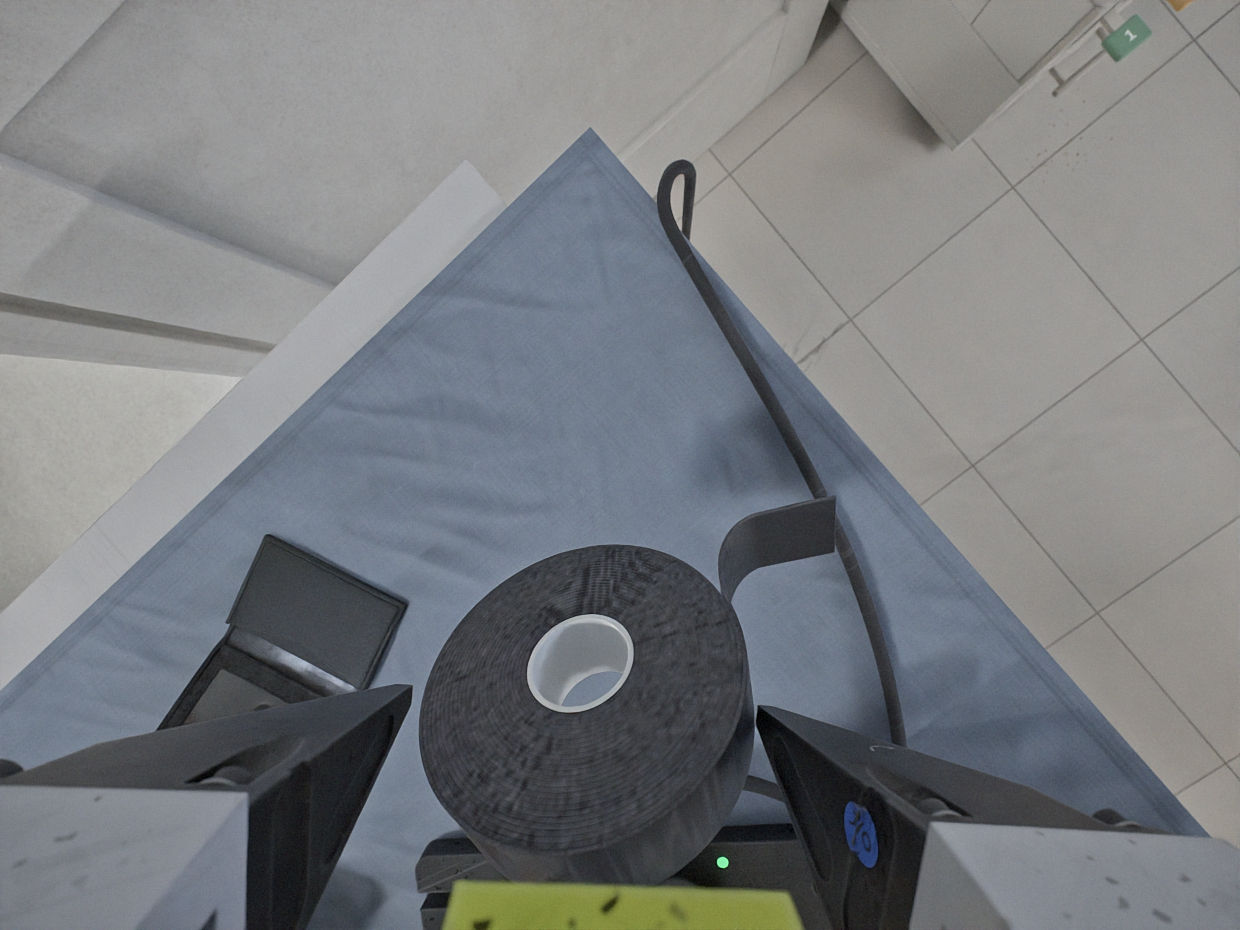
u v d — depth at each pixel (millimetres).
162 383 1243
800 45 977
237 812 61
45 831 56
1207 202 1029
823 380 1113
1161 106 1025
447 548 248
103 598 266
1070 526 1090
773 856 234
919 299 1086
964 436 1096
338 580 251
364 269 246
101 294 455
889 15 947
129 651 266
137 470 1263
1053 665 228
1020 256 1064
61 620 272
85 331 514
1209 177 1026
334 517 252
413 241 243
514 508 244
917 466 1108
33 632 274
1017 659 229
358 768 96
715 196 1107
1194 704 1093
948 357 1088
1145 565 1083
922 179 1070
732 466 234
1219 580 1073
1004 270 1068
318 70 433
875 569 232
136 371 1246
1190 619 1082
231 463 258
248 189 480
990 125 1053
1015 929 56
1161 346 1053
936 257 1077
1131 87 1028
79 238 405
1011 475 1093
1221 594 1074
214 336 653
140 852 54
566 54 607
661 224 230
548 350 238
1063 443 1080
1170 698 1096
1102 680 1105
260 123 437
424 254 243
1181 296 1044
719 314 224
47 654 270
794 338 1112
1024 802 83
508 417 242
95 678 269
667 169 226
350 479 250
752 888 236
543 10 534
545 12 538
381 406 247
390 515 250
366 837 262
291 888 77
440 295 241
